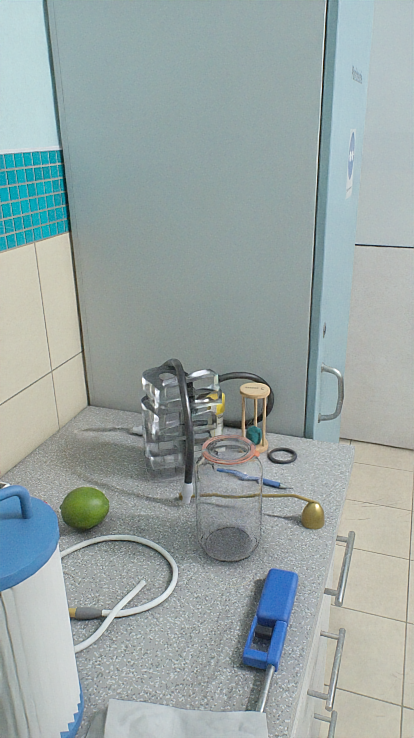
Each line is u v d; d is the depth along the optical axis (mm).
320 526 865
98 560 809
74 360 1204
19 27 935
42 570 498
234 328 1089
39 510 535
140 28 944
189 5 907
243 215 1003
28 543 493
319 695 953
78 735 576
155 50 949
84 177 1075
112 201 1074
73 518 841
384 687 1603
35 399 1090
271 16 875
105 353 1208
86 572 788
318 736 1478
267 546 830
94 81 1001
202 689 621
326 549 822
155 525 878
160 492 957
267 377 1104
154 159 1018
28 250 1020
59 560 534
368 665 1668
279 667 645
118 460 1051
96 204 1087
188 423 885
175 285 1096
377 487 2483
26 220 1005
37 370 1086
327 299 1081
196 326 1114
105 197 1076
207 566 794
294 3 859
